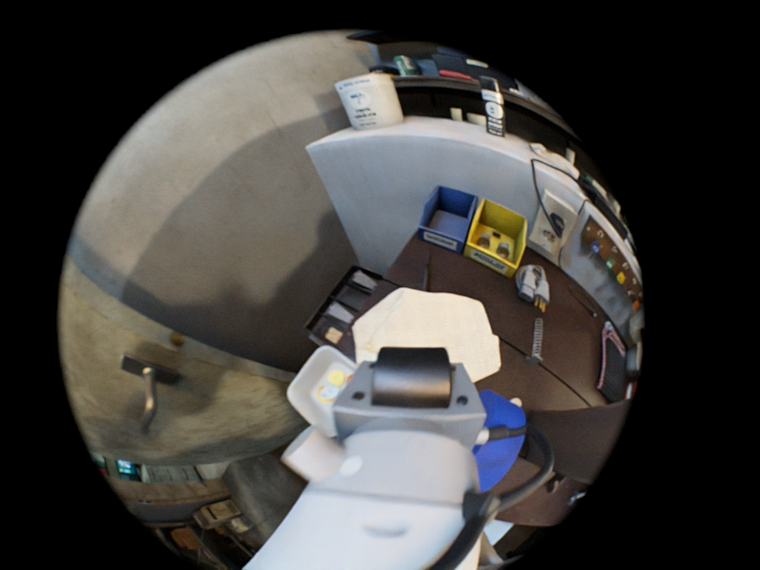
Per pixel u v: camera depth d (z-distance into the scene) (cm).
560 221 11.6
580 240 11.4
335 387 25.7
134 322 10.2
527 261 23.6
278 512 76.9
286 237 51.9
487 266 26.1
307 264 64.7
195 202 25.2
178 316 34.2
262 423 48.7
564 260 18.2
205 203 27.4
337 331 76.4
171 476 65.8
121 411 9.8
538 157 11.2
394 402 8.0
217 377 23.2
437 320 23.6
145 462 19.4
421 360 8.5
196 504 51.4
